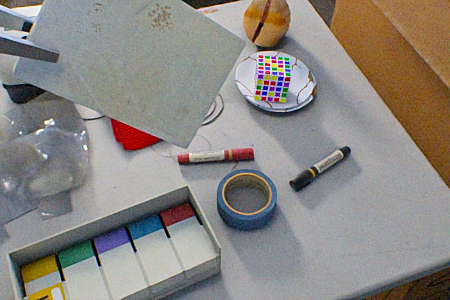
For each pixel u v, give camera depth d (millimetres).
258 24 1003
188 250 677
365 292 717
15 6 2312
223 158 841
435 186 832
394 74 1007
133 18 487
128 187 813
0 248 738
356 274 728
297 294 707
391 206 805
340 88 974
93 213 780
